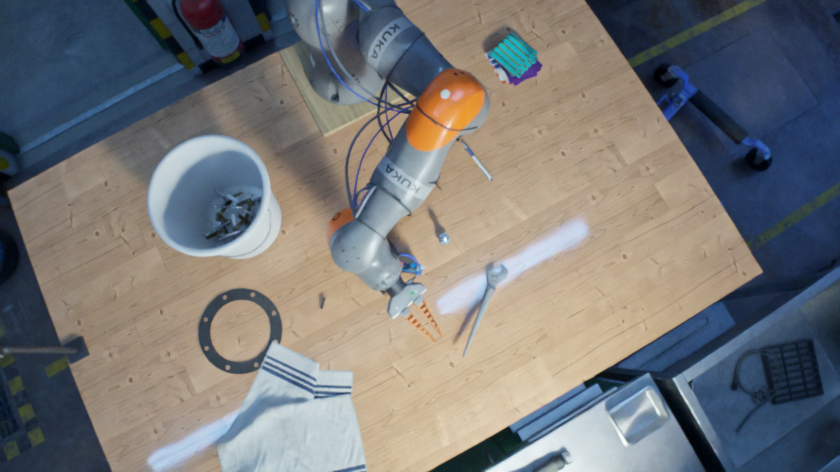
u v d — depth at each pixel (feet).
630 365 6.803
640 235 4.792
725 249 4.770
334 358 4.572
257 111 5.015
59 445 7.141
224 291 4.680
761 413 5.234
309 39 3.979
